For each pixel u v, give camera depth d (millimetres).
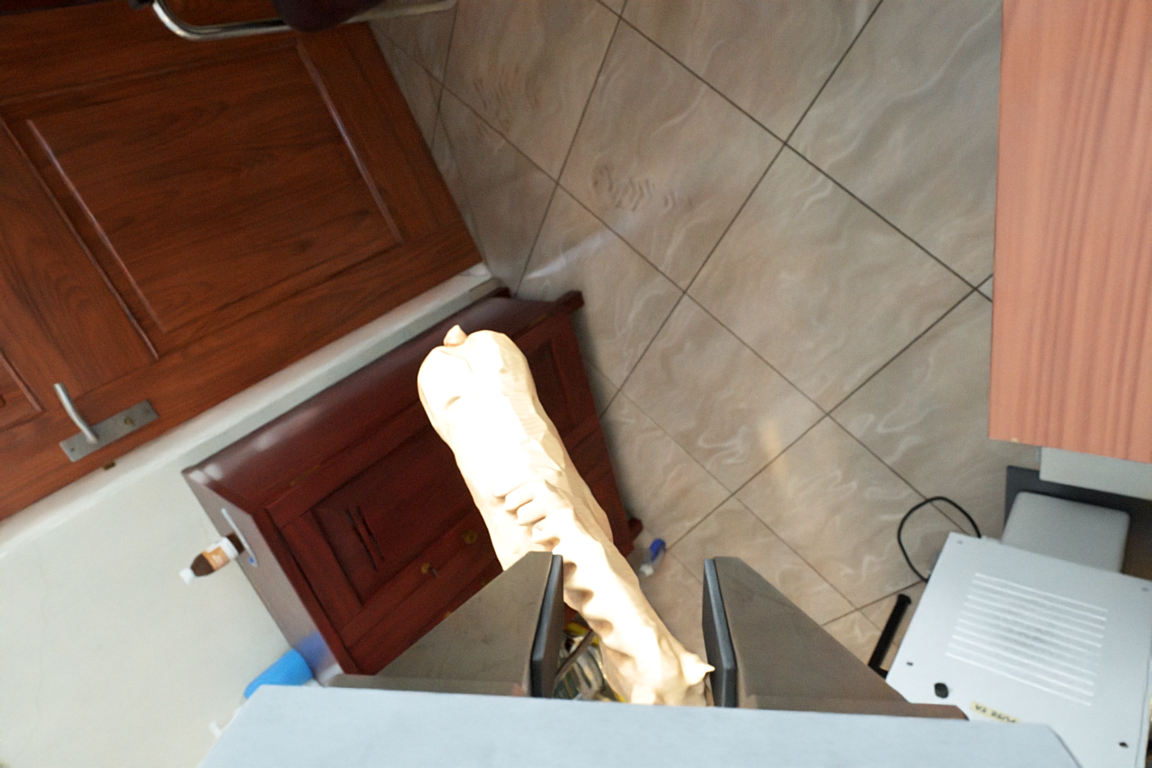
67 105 1274
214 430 1414
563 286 1739
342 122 1633
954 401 1218
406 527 1360
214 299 1412
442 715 73
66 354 1232
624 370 1749
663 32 1222
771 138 1192
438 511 1417
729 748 68
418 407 1341
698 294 1470
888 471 1383
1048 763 65
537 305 1686
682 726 71
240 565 1434
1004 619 858
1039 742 68
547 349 1618
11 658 1185
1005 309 389
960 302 1126
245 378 1437
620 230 1521
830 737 69
